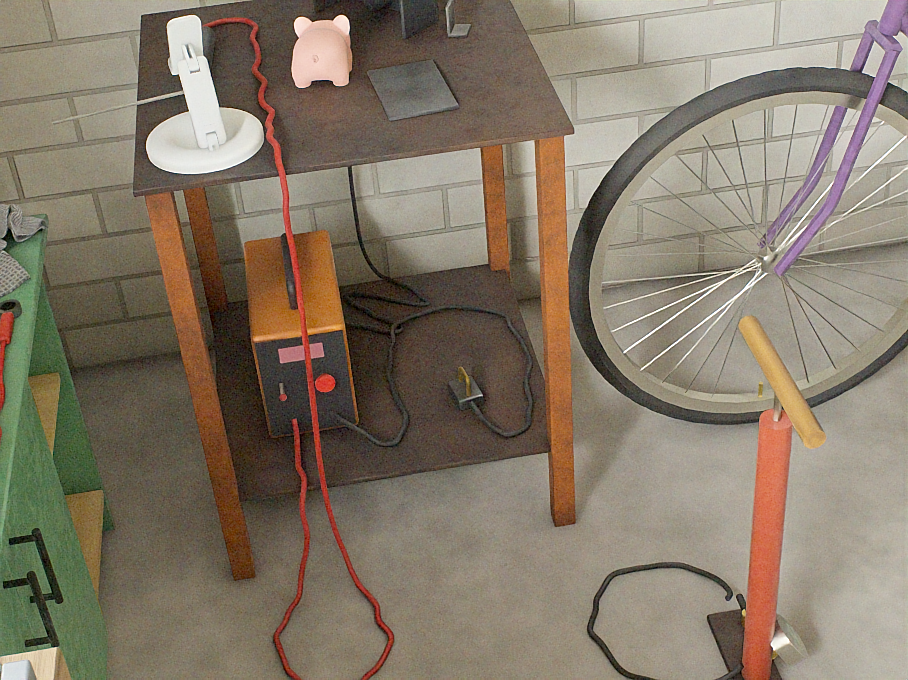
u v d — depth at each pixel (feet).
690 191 9.288
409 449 7.565
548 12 8.396
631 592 7.375
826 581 7.339
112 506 8.205
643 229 9.402
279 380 7.475
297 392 7.539
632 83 8.759
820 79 7.076
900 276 9.492
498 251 8.815
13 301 6.227
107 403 8.997
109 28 8.024
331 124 6.527
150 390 9.074
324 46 6.719
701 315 9.299
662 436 8.353
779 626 6.640
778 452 5.910
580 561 7.581
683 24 8.583
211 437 7.057
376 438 7.658
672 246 9.519
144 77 7.081
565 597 7.380
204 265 8.534
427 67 6.894
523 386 7.930
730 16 8.602
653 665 6.975
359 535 7.864
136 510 8.163
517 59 6.939
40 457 6.105
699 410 8.234
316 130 6.490
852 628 7.073
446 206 9.056
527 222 9.224
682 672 6.927
